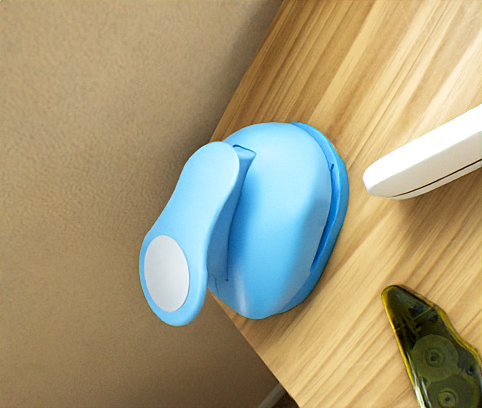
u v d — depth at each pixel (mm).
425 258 197
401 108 213
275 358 256
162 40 279
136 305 449
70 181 303
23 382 411
